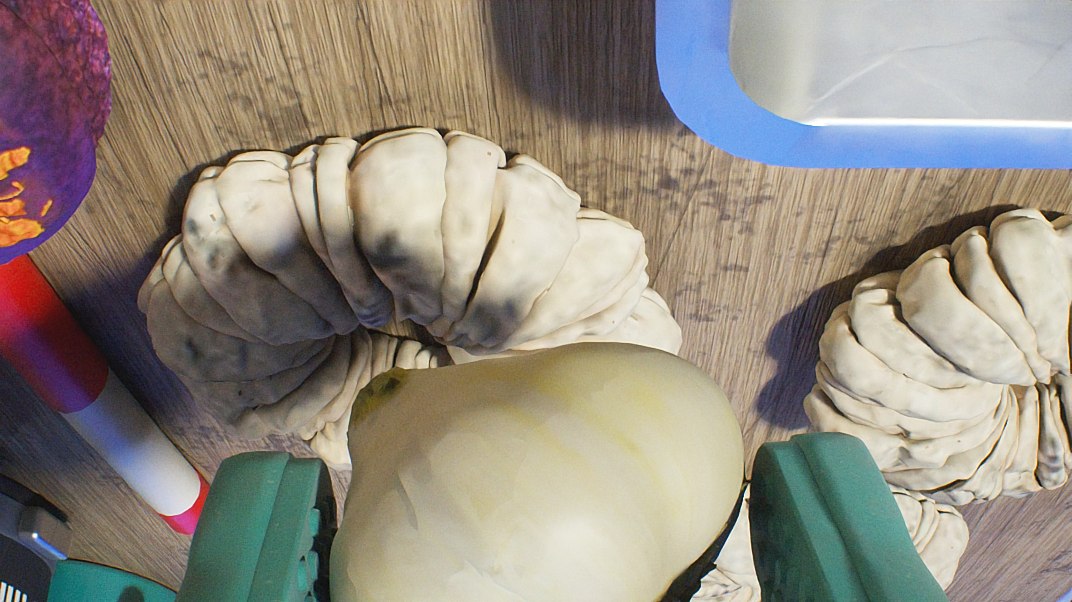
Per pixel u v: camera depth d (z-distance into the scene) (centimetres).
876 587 8.7
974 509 32.9
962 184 19.8
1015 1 14.2
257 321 19.2
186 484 29.1
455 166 17.6
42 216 16.2
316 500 10.5
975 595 40.6
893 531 9.6
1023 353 20.2
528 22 16.8
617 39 17.1
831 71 13.8
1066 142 13.6
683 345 24.6
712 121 13.5
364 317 19.3
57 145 15.5
